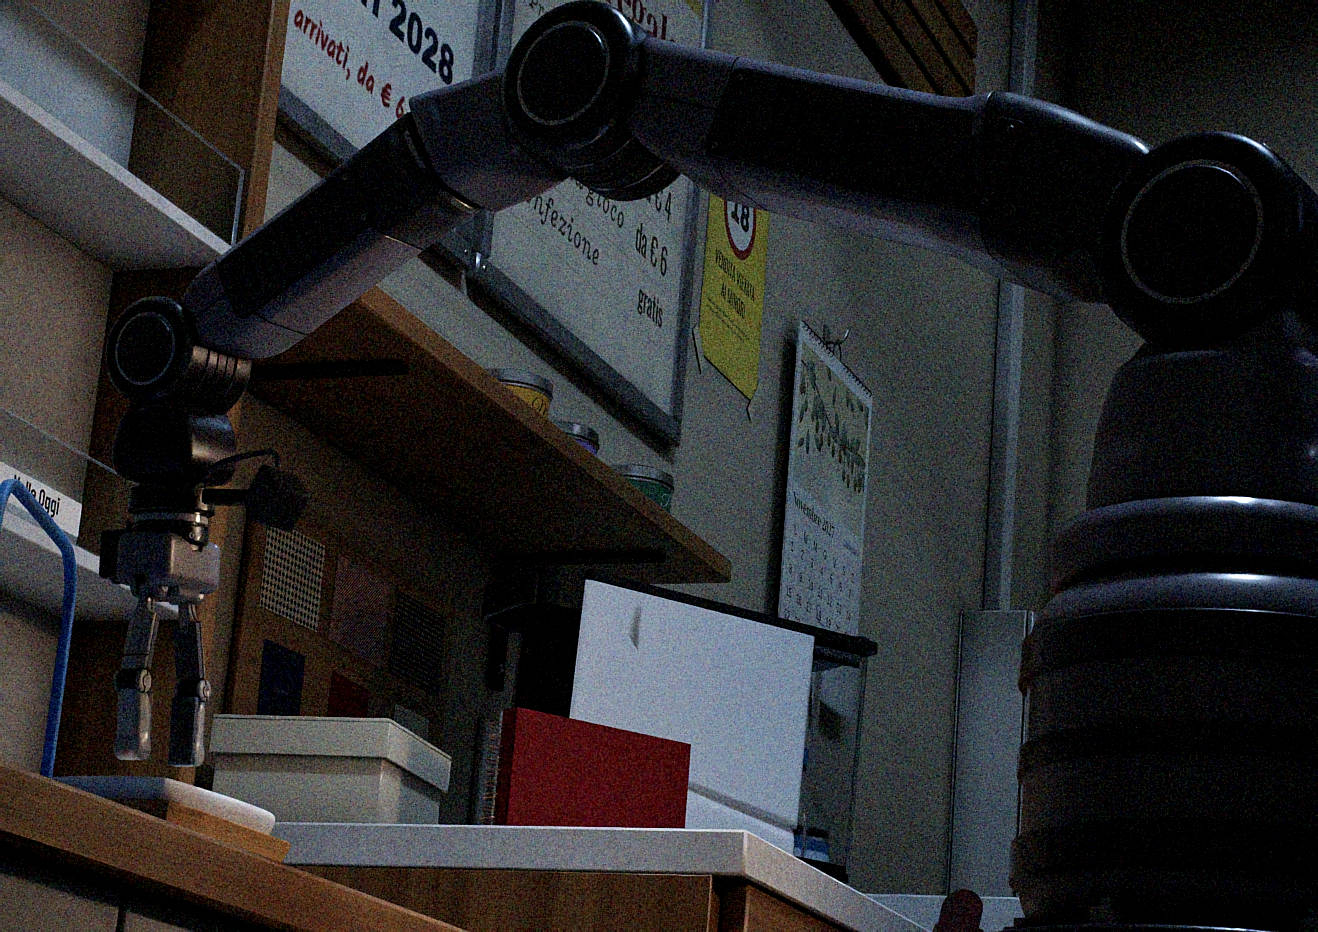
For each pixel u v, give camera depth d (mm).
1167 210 1269
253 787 2182
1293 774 1161
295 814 2167
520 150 1507
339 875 2060
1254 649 1169
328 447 2551
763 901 1996
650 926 1967
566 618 2482
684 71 1451
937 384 4293
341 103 2576
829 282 3843
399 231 1548
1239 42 4998
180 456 1578
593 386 3101
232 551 2394
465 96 1526
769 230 3631
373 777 2160
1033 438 4798
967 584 4409
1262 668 1171
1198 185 1265
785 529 3602
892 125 1377
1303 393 1228
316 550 2503
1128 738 1175
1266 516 1196
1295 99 4932
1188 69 5017
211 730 2199
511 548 2842
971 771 4289
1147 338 1269
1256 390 1225
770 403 3616
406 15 2699
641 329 3210
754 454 3557
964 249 1352
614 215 3148
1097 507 1255
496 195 1539
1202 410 1227
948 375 4348
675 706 2393
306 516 2511
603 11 1479
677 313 3312
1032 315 4815
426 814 2250
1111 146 1309
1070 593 1227
